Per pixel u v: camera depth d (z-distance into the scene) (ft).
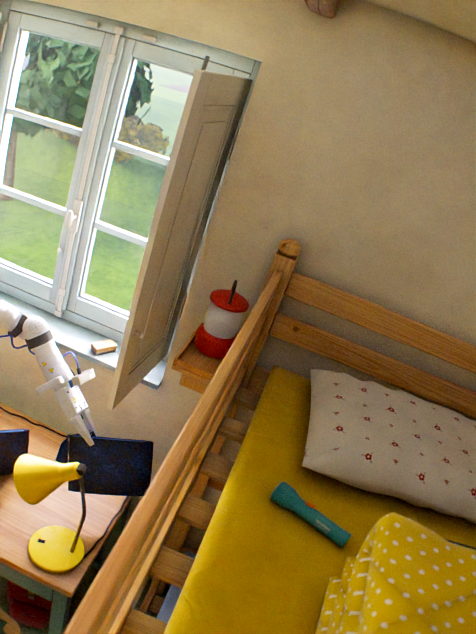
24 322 4.682
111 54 4.695
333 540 3.189
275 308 4.813
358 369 4.942
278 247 4.632
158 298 4.768
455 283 4.584
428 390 4.861
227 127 4.479
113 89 4.906
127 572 1.908
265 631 2.535
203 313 5.303
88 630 1.515
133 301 4.294
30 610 5.798
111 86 4.855
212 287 5.162
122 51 4.705
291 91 4.232
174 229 4.368
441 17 3.426
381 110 4.129
